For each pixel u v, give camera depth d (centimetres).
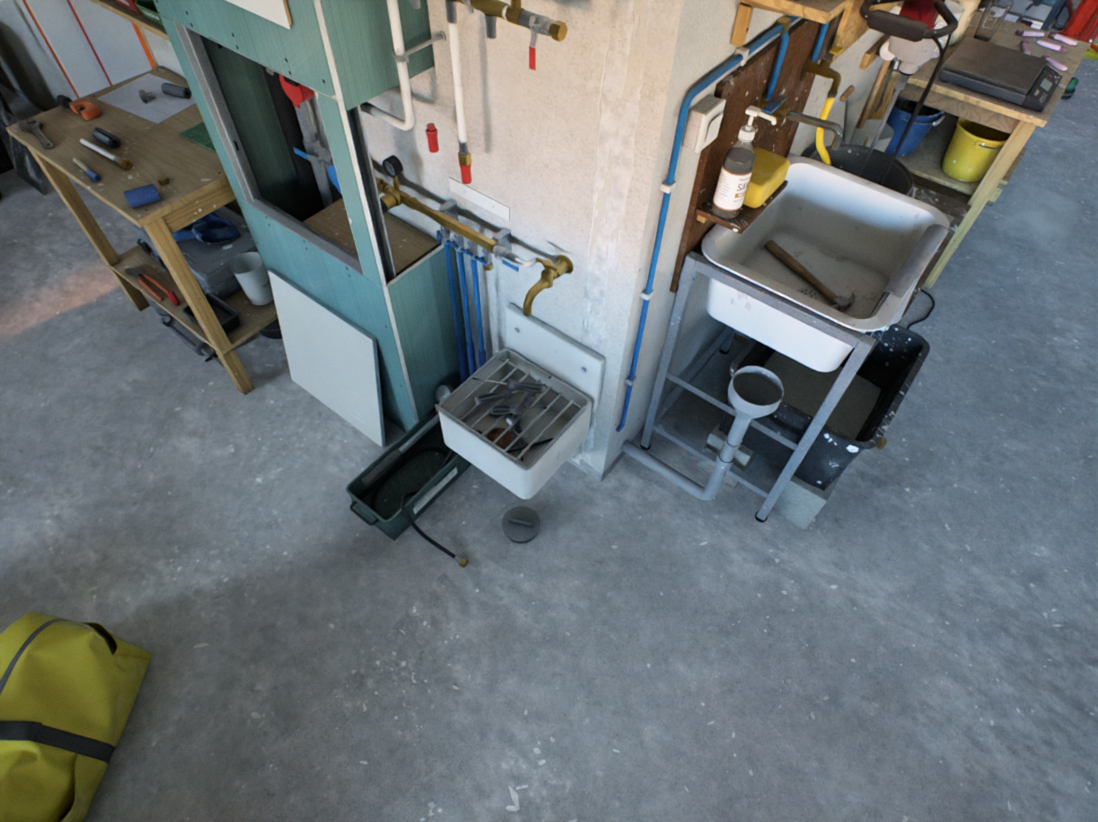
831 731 176.1
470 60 138.1
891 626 194.2
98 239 237.9
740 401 160.7
